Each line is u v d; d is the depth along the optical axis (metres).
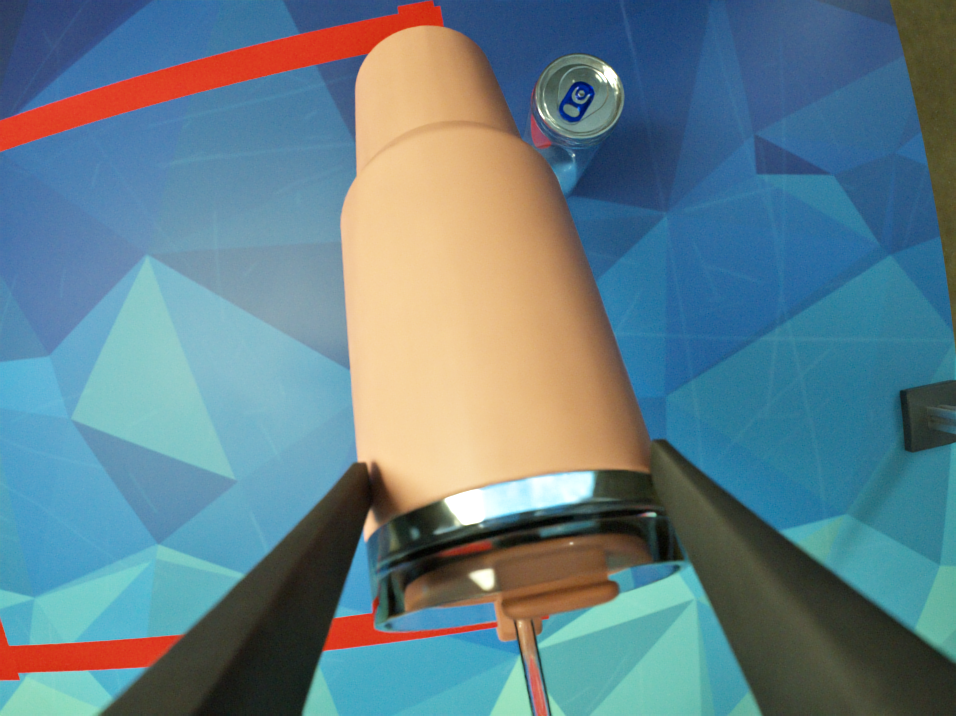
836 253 0.483
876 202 0.480
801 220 0.482
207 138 0.489
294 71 0.484
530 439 0.120
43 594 0.517
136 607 0.515
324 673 0.514
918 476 0.492
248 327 0.497
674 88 0.478
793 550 0.075
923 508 0.494
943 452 0.491
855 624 0.058
